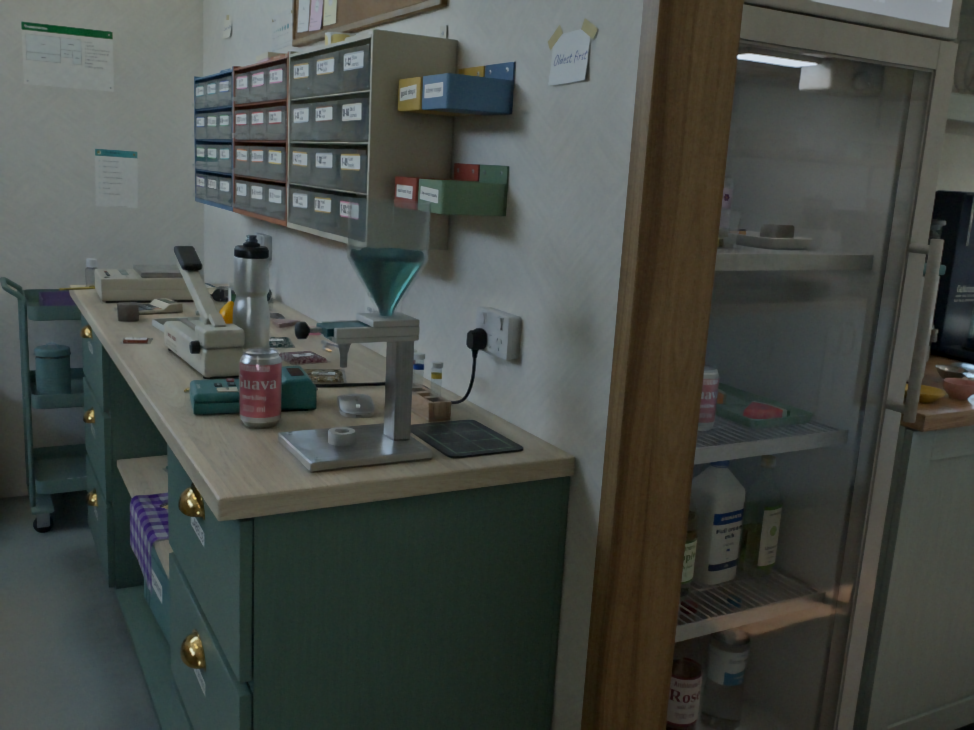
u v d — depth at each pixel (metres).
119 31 3.382
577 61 1.384
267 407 1.482
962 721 2.189
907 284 1.733
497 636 1.451
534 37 1.488
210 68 3.441
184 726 1.647
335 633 1.310
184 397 1.650
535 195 1.509
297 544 1.253
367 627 1.333
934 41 1.632
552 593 1.487
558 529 1.465
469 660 1.434
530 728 1.524
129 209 3.524
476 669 1.445
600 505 1.373
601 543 1.376
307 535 1.257
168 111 3.518
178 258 1.959
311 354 2.026
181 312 2.509
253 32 2.912
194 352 1.778
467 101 1.514
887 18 1.570
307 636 1.290
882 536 1.943
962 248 2.454
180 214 3.617
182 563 1.583
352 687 1.342
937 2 1.619
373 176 1.689
